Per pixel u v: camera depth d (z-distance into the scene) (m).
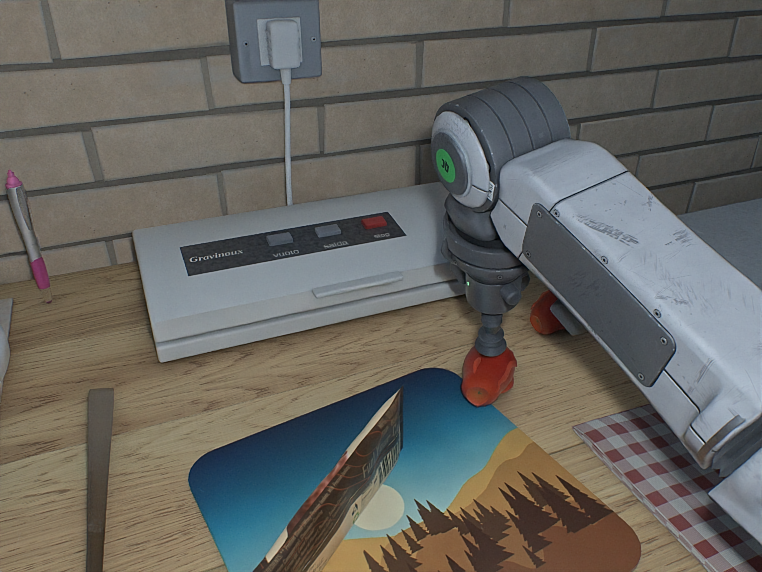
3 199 0.689
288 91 0.688
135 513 0.450
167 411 0.540
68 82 0.658
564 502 0.454
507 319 0.662
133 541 0.430
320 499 0.382
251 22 0.656
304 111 0.768
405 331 0.642
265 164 0.785
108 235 0.746
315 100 0.773
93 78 0.665
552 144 0.362
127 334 0.636
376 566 0.409
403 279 0.634
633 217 0.317
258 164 0.782
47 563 0.415
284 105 0.761
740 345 0.272
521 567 0.409
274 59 0.661
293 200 0.816
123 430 0.520
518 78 0.386
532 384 0.572
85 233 0.735
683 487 0.463
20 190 0.619
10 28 0.618
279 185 0.799
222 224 0.674
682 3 0.909
